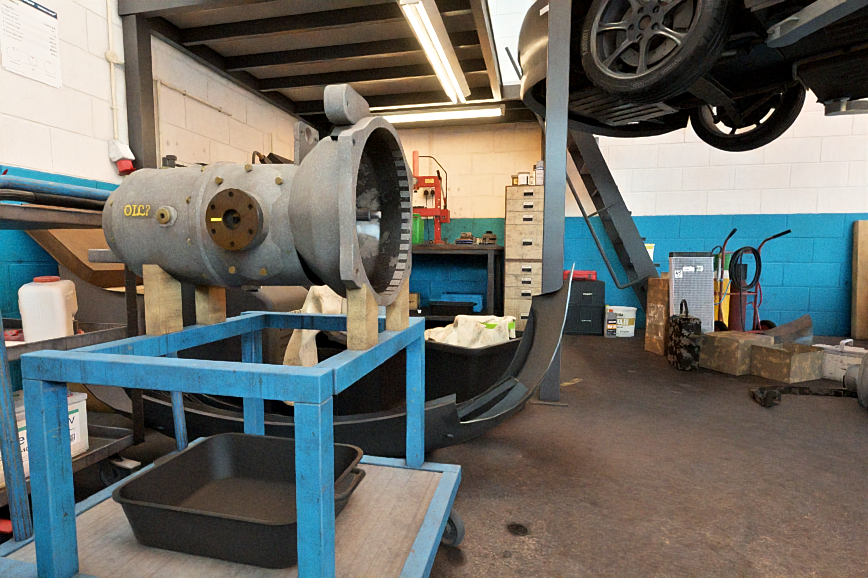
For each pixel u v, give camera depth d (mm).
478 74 3591
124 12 2515
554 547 1097
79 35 2337
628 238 3791
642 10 2001
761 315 4184
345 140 671
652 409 2094
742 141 2915
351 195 680
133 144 2587
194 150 3139
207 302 1001
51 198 1017
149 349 847
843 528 1180
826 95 2598
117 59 2516
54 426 719
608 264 3811
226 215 781
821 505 1289
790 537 1141
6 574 760
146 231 854
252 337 1225
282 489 1044
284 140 4250
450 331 2022
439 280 4846
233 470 1102
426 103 3974
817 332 4095
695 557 1063
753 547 1101
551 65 2049
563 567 1026
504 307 4084
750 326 4212
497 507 1270
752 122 2945
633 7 2006
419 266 4879
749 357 2727
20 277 2095
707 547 1100
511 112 4452
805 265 4071
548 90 2061
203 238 824
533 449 1653
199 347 2012
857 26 1839
